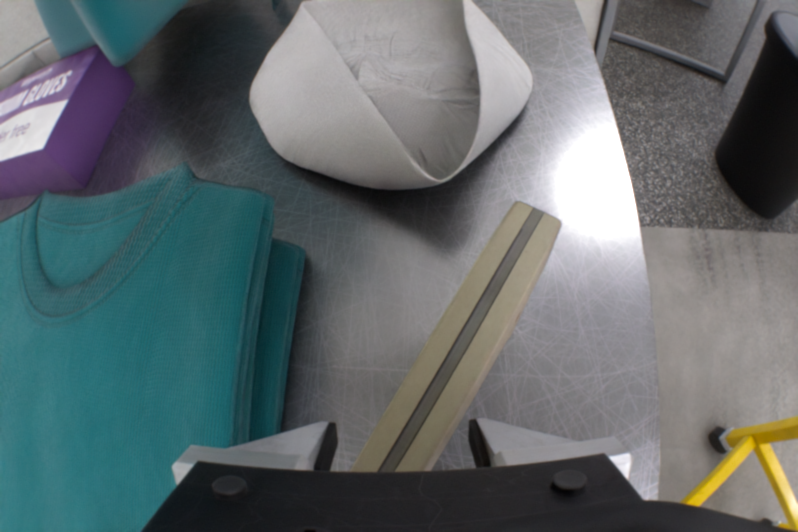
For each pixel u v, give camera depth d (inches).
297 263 9.44
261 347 8.73
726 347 36.67
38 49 16.25
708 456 33.13
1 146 10.63
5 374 7.49
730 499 30.97
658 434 7.96
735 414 34.08
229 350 6.96
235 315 7.18
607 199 10.03
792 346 35.28
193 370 7.02
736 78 49.26
